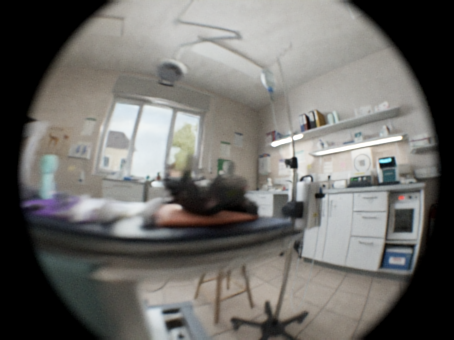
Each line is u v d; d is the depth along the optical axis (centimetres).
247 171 299.9
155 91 204.2
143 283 86.5
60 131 114.4
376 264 66.8
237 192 32.9
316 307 61.3
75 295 7.5
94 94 146.6
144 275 15.1
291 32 115.9
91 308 8.0
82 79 128.0
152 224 30.0
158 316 46.5
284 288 49.6
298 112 231.4
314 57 148.3
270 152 288.5
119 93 171.7
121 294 27.1
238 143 294.0
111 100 167.3
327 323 42.9
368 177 96.6
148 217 28.4
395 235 62.0
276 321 46.0
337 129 164.2
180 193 53.0
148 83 196.7
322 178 184.5
